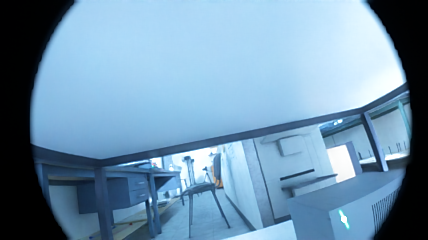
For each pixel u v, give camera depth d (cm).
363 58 41.5
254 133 101.3
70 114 37.1
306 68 41.7
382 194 42.0
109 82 30.2
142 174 187.8
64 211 125.0
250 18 23.6
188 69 32.3
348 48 35.7
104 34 20.3
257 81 43.2
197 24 22.8
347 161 186.4
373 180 53.0
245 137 100.3
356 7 23.3
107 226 81.6
